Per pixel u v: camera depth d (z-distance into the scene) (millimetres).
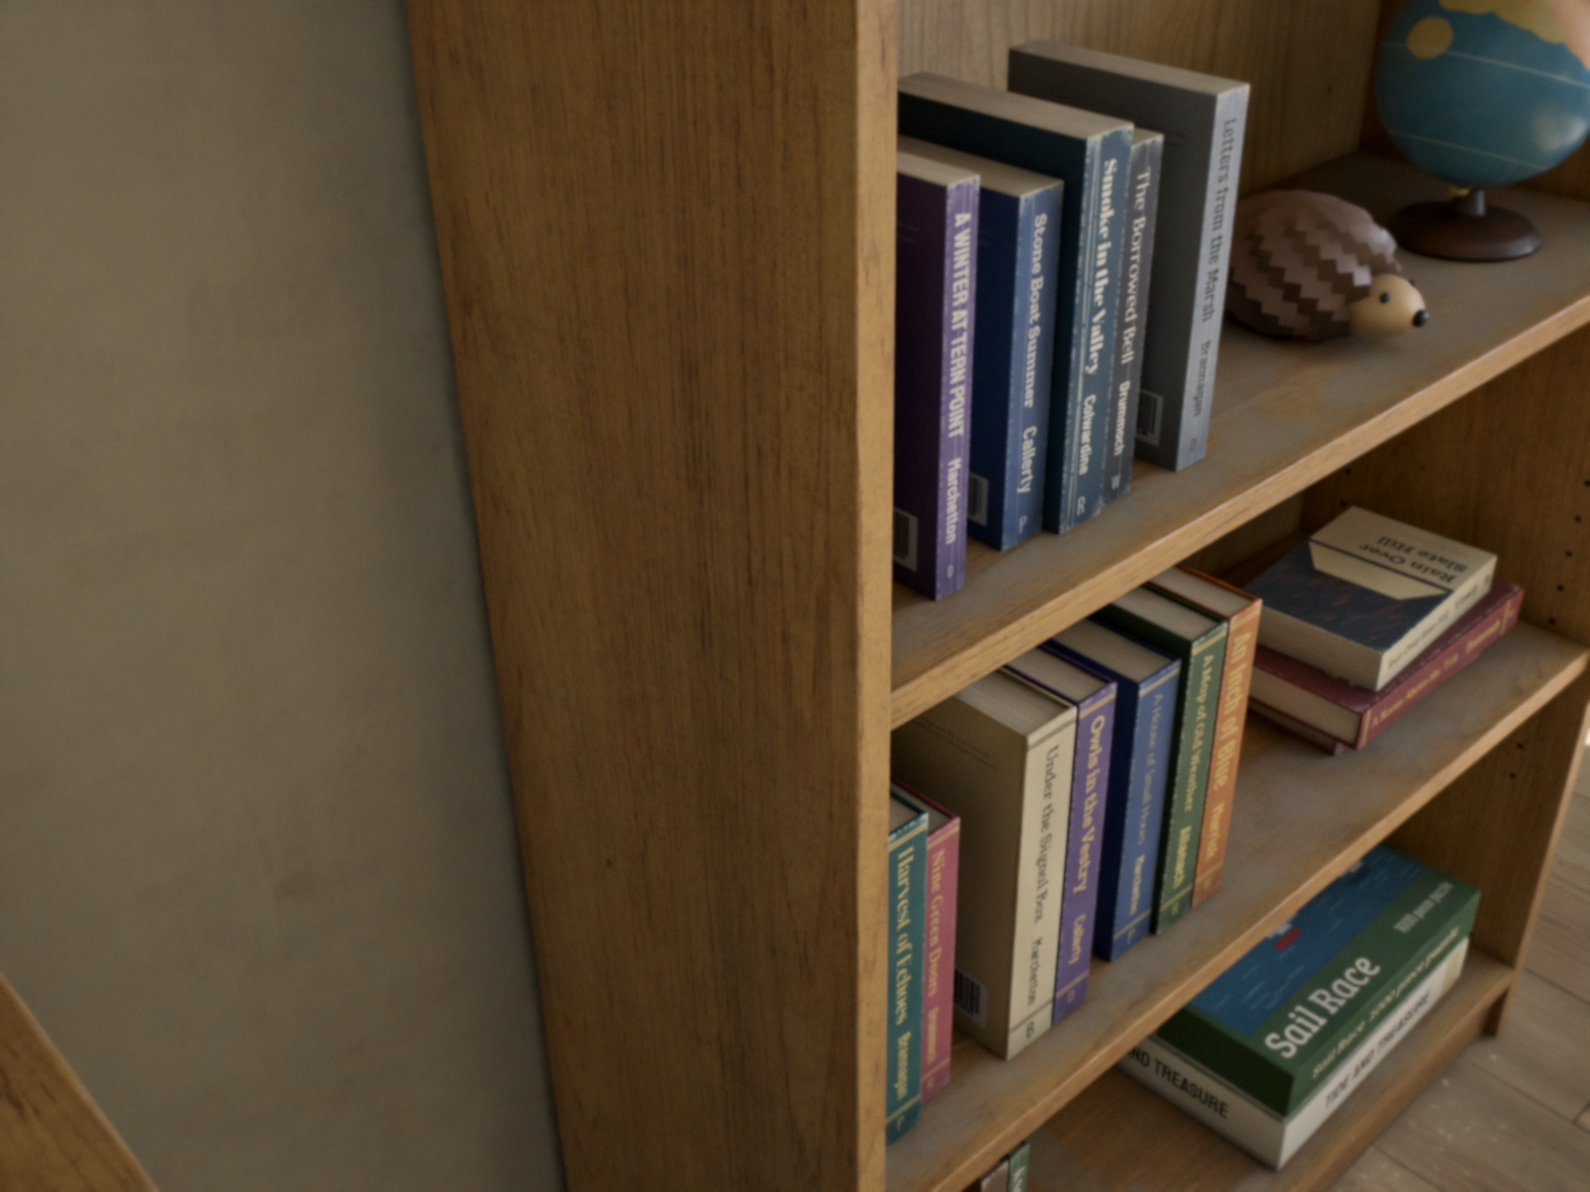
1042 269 753
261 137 747
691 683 783
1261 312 1006
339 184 781
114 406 747
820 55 564
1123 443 843
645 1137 1027
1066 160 737
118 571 779
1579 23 1041
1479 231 1138
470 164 758
